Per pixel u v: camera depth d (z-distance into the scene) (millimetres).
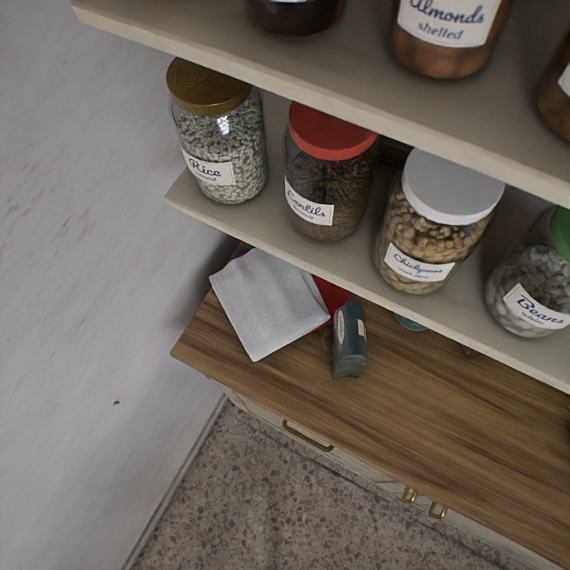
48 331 616
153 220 732
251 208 589
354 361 735
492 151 282
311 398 830
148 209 706
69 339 667
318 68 313
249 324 866
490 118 292
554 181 275
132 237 700
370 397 827
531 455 780
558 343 508
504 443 789
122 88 544
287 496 1556
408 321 845
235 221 582
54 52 437
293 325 848
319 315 845
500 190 392
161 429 1199
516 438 792
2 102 412
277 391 837
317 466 1589
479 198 390
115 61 515
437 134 290
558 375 495
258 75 322
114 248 671
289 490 1563
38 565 883
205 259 979
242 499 1557
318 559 1480
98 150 554
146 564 1489
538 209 574
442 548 1477
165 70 600
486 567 1450
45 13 411
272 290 877
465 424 804
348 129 422
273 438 1629
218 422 1656
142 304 818
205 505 1554
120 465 1050
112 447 967
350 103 303
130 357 865
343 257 558
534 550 726
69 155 516
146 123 613
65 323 642
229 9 339
